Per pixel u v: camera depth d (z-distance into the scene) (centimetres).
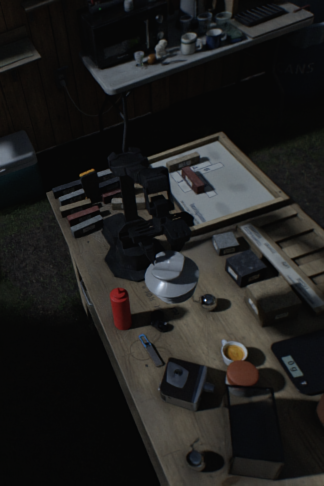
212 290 147.1
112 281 160.2
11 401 232.4
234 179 174.1
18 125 341.1
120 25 262.0
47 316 260.3
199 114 342.3
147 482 191.7
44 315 261.7
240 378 119.4
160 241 165.9
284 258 144.8
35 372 239.5
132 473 195.6
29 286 278.7
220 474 113.0
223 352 128.3
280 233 151.3
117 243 160.1
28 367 242.6
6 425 224.8
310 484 106.7
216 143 190.0
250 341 132.8
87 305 228.7
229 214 161.1
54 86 324.6
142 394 131.3
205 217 165.9
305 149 289.9
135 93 340.4
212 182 176.2
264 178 167.5
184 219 109.4
